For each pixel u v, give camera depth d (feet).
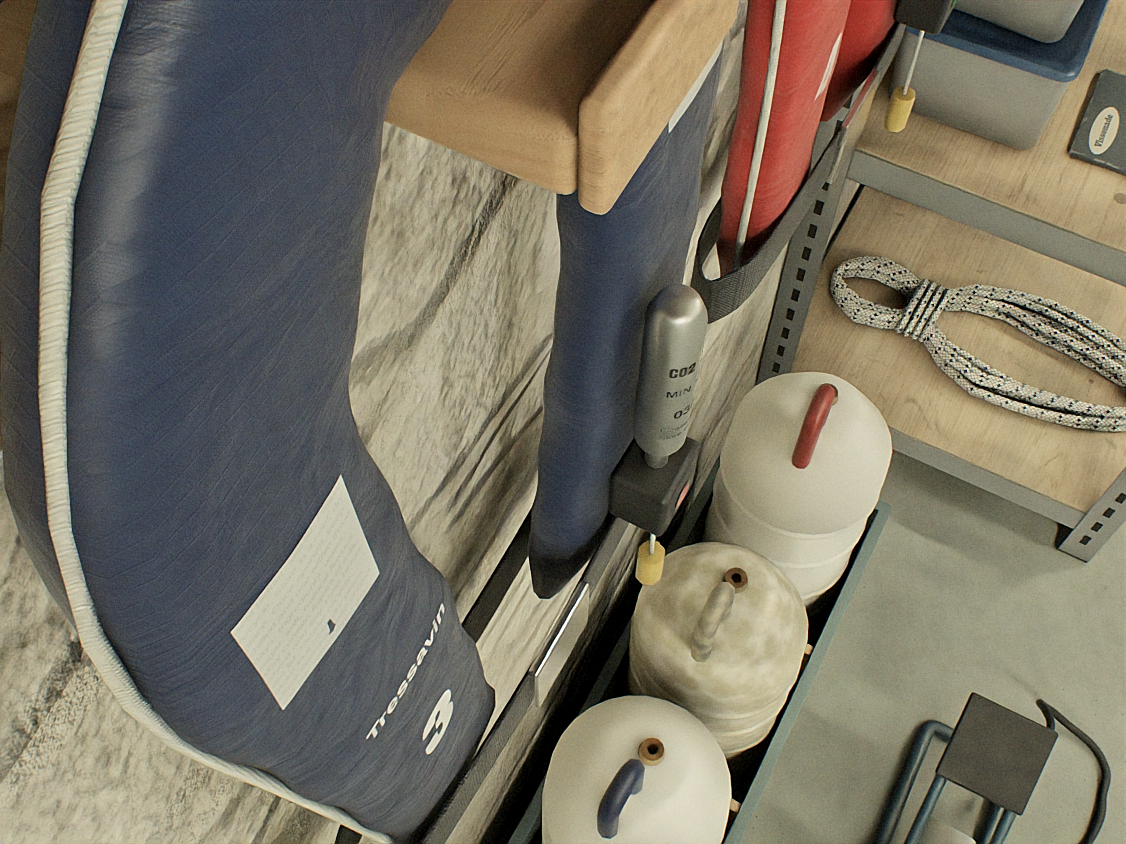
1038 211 3.751
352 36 0.732
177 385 0.748
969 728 4.131
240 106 0.674
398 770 1.566
